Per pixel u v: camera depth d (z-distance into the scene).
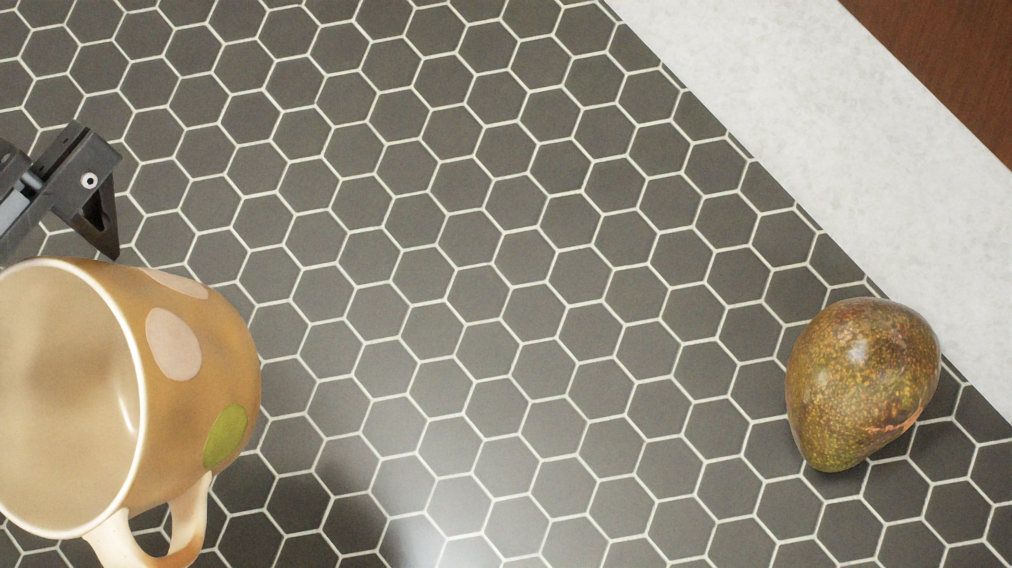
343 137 1.041
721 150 1.021
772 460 0.962
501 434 0.978
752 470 0.961
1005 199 1.002
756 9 1.051
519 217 1.017
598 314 0.995
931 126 1.019
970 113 1.309
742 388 0.976
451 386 0.989
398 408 0.987
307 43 1.063
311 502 0.974
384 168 1.033
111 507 0.686
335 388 0.993
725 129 1.025
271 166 1.039
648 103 1.034
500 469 0.972
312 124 1.046
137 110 1.057
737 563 0.946
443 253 1.014
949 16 1.232
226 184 1.038
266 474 0.981
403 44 1.058
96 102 1.061
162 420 0.682
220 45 1.067
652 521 0.956
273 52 1.062
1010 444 0.955
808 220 1.004
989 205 1.002
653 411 0.976
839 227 1.004
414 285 1.009
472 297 1.004
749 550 0.948
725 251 1.002
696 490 0.960
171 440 0.691
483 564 0.956
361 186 1.031
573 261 1.006
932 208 1.004
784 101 1.031
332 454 0.981
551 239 1.012
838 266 0.994
